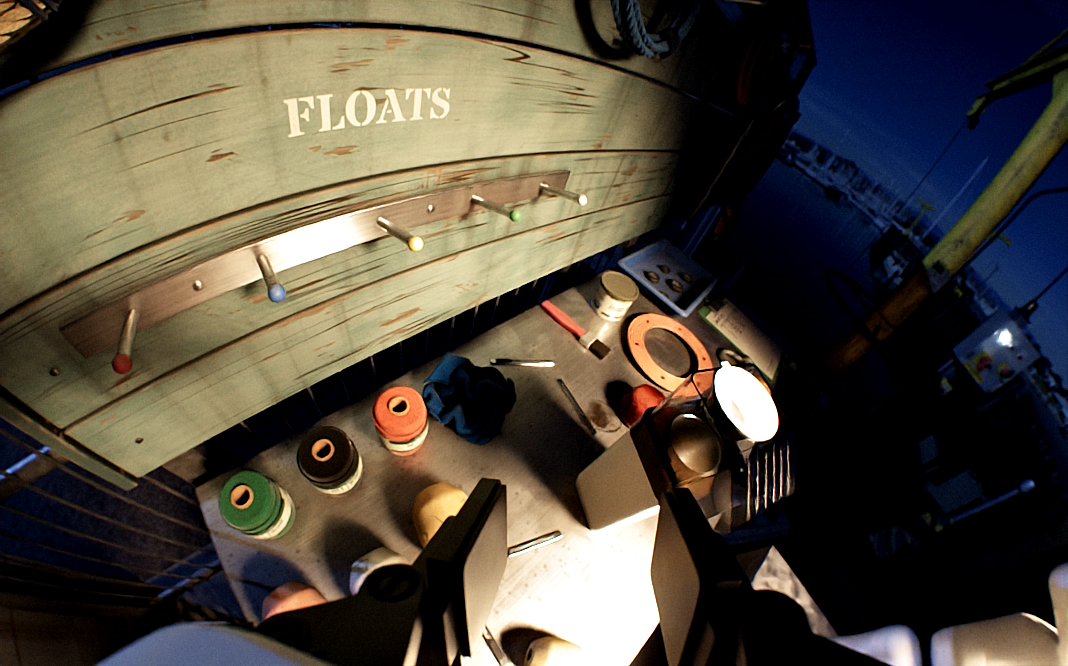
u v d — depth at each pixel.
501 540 0.086
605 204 0.738
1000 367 0.802
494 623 0.386
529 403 0.634
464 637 0.057
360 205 0.340
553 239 0.687
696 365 0.817
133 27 0.098
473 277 0.588
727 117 0.871
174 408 0.302
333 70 0.220
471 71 0.307
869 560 1.394
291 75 0.200
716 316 0.982
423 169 0.367
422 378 0.614
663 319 0.870
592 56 0.392
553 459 0.571
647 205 0.914
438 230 0.453
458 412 0.549
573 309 0.837
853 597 0.925
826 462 1.842
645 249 1.042
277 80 0.195
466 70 0.302
